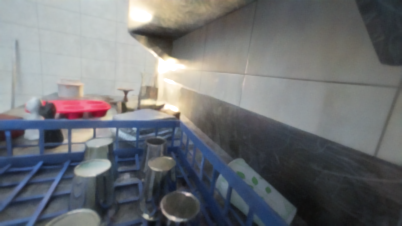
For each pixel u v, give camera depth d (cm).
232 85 53.1
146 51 188.7
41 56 156.0
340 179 24.1
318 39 29.9
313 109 30.2
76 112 63.8
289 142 31.5
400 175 19.1
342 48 26.6
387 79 22.1
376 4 16.1
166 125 44.5
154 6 57.3
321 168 26.3
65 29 158.1
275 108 37.8
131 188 32.1
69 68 165.6
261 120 38.1
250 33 46.2
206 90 69.7
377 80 22.9
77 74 169.1
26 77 155.4
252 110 44.5
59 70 163.1
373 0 15.8
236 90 51.2
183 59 98.6
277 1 38.3
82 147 44.7
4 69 149.1
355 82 24.9
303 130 30.6
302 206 28.9
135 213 26.8
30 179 31.5
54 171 34.3
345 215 23.5
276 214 17.2
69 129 36.3
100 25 167.4
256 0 43.9
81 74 170.4
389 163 20.5
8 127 32.5
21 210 25.3
